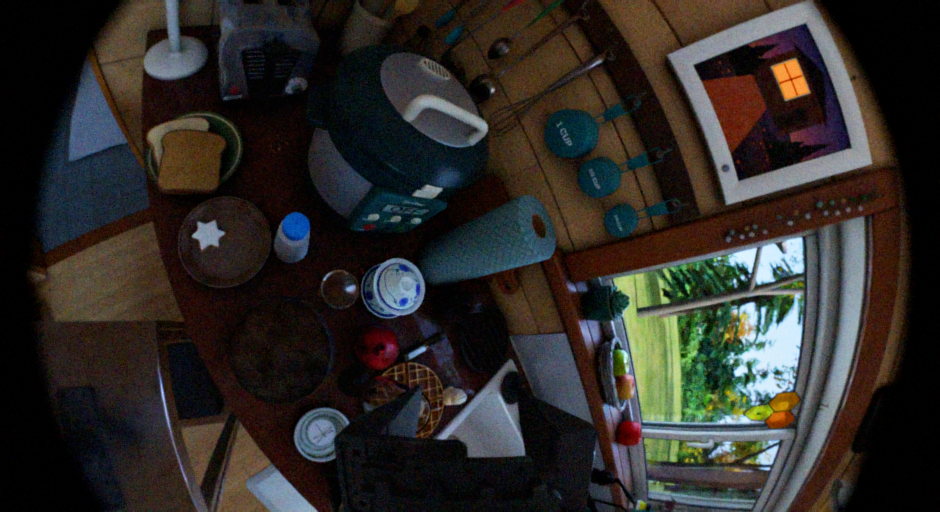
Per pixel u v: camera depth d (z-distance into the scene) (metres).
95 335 0.139
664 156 0.314
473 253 0.427
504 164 0.525
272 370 0.196
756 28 0.134
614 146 0.372
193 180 0.241
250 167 0.333
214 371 0.252
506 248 0.380
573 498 0.092
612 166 0.357
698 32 0.203
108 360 0.148
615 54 0.278
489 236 0.394
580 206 0.457
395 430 0.114
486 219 0.408
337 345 0.397
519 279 0.624
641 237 0.388
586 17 0.281
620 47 0.279
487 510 0.071
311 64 0.328
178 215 0.244
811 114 0.136
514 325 0.693
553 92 0.395
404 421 0.129
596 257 0.457
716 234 0.300
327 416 0.345
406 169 0.278
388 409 0.124
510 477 0.078
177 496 0.160
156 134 0.195
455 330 0.584
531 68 0.396
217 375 0.253
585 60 0.333
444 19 0.408
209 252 0.274
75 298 0.332
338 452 0.089
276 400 0.191
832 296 0.214
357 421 0.105
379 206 0.335
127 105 0.237
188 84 0.241
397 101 0.253
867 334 0.127
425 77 0.292
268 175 0.356
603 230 0.445
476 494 0.076
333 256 0.423
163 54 0.186
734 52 0.176
